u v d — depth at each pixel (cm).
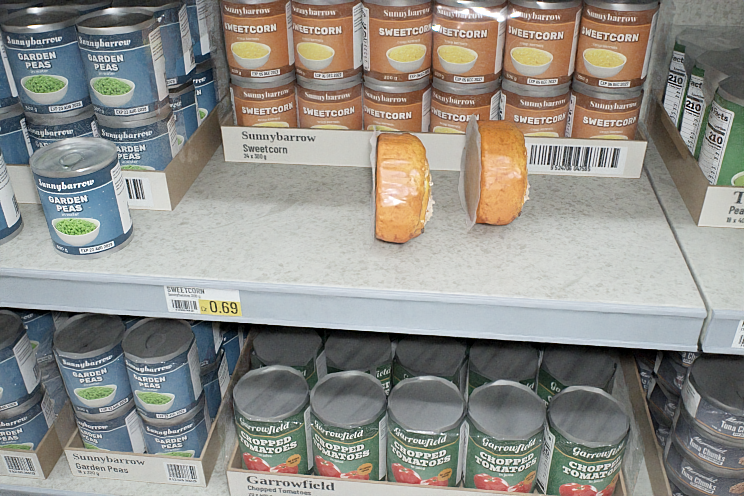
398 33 67.6
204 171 74.6
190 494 74.6
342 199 69.2
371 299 57.0
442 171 73.9
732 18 77.5
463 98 70.2
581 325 56.0
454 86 69.9
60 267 59.9
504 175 58.9
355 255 60.9
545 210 66.9
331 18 67.7
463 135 71.7
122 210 61.2
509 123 61.4
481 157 59.4
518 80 69.2
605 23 65.4
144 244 62.7
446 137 72.1
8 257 61.2
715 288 56.3
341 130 73.0
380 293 56.3
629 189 70.2
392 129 72.6
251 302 58.6
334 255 60.9
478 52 67.8
